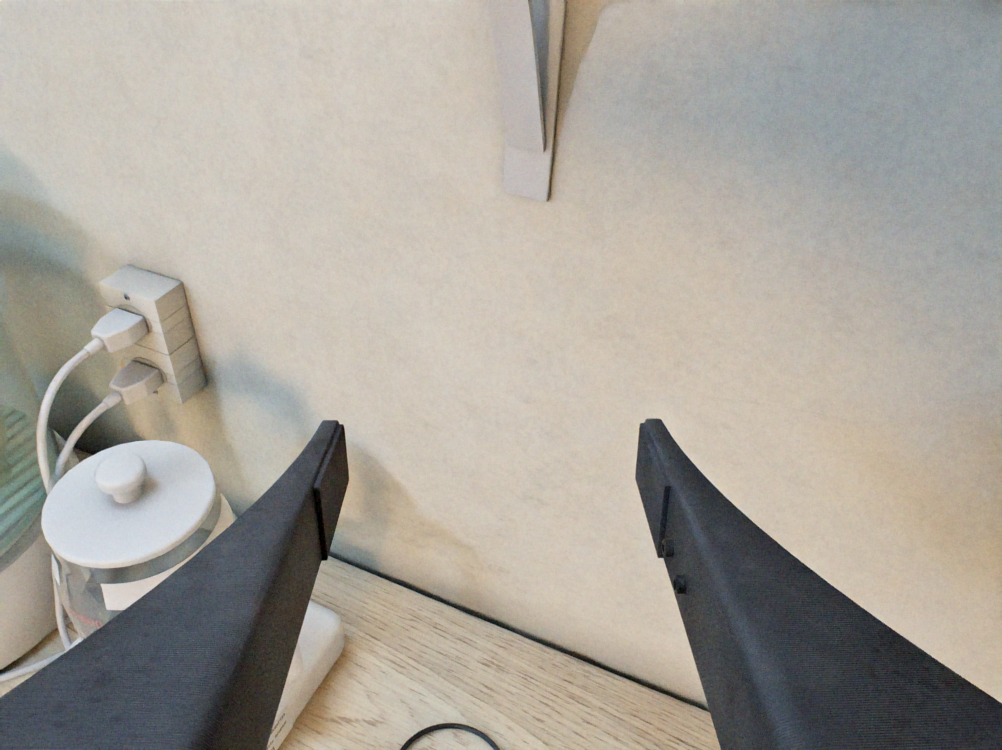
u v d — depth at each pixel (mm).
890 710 92
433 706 558
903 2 281
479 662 587
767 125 326
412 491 570
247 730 102
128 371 559
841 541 434
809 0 294
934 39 284
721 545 124
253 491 661
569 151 369
